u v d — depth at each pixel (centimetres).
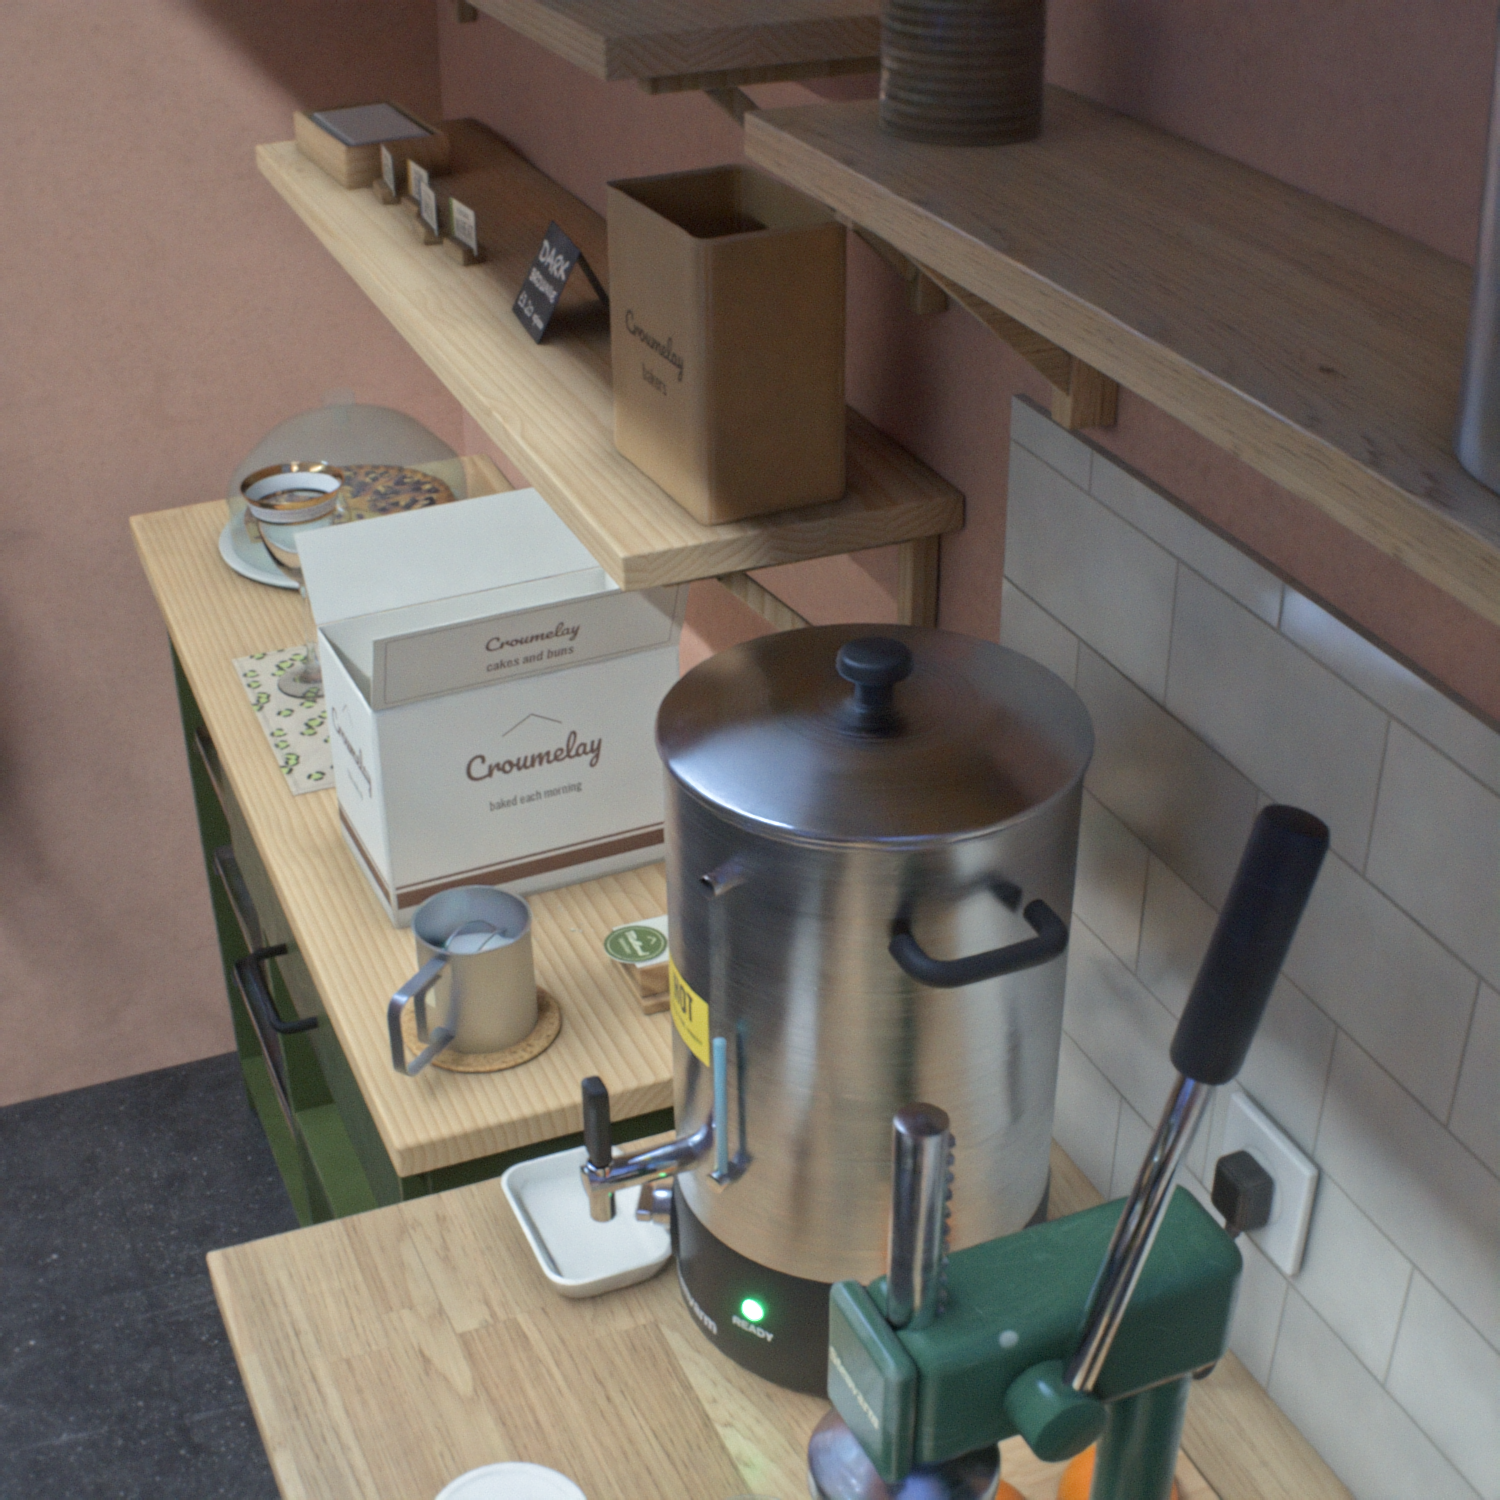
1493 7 90.3
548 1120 160.0
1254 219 101.3
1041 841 115.5
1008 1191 128.0
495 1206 150.1
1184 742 127.8
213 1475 240.2
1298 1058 123.1
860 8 130.6
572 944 177.4
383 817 173.4
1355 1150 119.4
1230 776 123.8
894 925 113.8
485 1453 130.5
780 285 138.2
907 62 111.4
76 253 245.3
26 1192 281.7
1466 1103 108.7
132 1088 301.1
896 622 164.9
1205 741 125.6
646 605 172.2
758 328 139.0
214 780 254.2
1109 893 140.5
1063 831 117.4
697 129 180.6
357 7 244.4
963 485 149.5
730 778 114.9
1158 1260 86.8
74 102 236.5
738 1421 132.9
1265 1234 128.3
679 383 142.6
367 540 183.3
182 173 245.8
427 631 163.8
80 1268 269.4
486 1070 162.7
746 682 122.7
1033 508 139.0
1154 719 130.5
